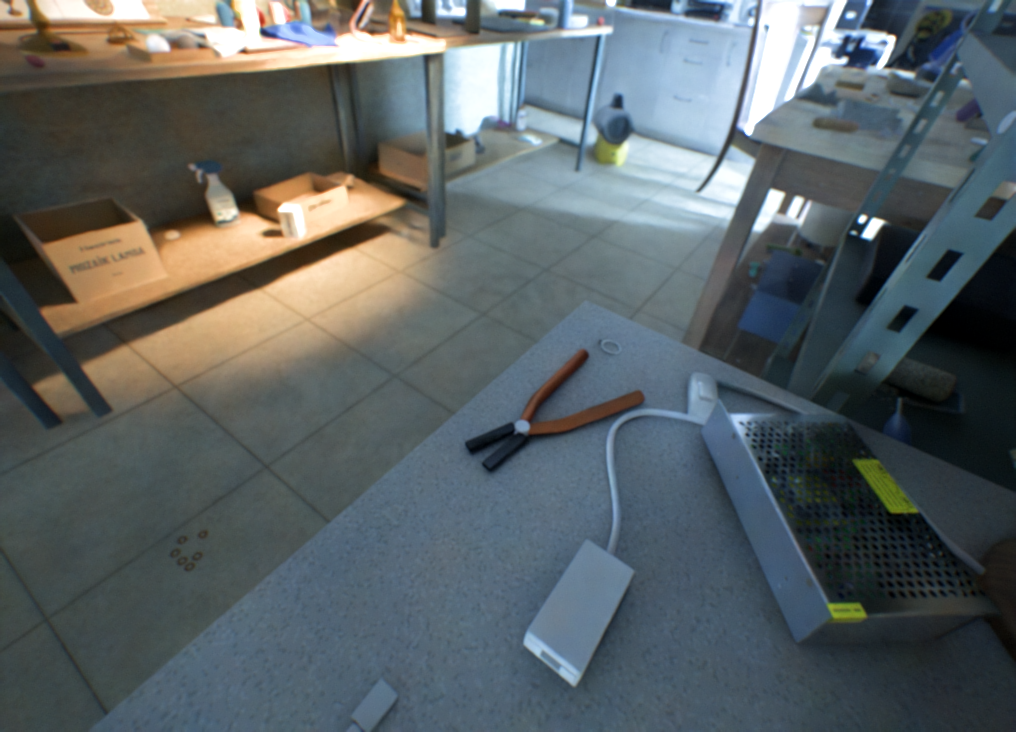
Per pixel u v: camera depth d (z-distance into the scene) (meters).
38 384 1.436
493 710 0.235
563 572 0.292
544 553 0.300
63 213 1.486
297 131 2.147
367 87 2.341
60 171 1.564
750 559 0.309
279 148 2.114
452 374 1.633
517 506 0.324
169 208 1.861
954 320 0.803
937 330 0.827
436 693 0.238
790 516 0.314
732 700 0.248
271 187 1.992
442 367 1.655
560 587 0.264
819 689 0.256
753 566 0.305
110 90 1.577
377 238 2.315
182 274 1.599
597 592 0.264
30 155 1.494
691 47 3.561
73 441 1.295
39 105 1.464
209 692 0.231
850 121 1.131
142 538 1.112
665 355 0.465
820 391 0.454
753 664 0.262
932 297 0.365
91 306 1.429
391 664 0.246
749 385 0.442
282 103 2.039
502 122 3.168
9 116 1.425
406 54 1.629
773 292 1.630
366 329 1.776
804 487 0.306
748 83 2.713
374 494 0.321
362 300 1.913
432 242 2.267
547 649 0.242
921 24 5.447
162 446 1.307
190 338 1.650
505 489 0.333
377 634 0.256
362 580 0.277
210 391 1.474
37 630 0.959
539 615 0.252
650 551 0.307
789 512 0.291
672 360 0.460
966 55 0.722
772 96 2.867
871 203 1.080
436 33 1.823
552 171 3.255
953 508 0.355
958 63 4.669
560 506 0.327
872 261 0.889
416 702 0.235
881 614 0.248
